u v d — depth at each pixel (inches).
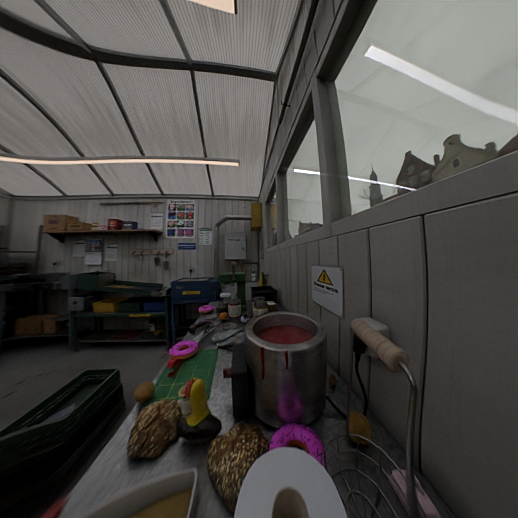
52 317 66.63
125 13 31.55
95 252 83.67
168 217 94.92
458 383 6.43
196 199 99.10
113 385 36.55
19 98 47.34
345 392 14.21
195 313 95.02
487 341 5.58
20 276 63.75
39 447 23.69
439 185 7.67
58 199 80.12
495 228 5.41
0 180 69.37
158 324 90.12
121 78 46.64
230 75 52.05
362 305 13.93
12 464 23.02
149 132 64.89
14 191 74.98
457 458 6.35
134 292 74.02
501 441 5.29
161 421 10.14
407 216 9.80
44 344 67.97
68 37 38.09
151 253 91.13
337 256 18.06
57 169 69.05
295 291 32.87
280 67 46.67
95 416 30.12
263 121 68.37
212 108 61.22
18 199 76.04
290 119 33.92
